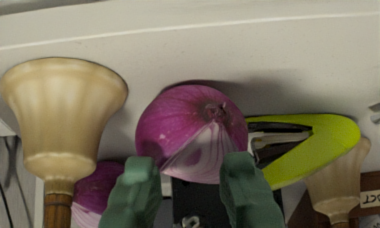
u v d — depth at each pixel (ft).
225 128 0.879
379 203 1.642
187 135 0.863
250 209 0.726
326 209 1.340
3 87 0.904
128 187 0.791
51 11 0.845
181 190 1.352
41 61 0.853
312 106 1.141
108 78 0.912
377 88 1.077
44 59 0.854
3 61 0.856
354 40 0.883
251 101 1.092
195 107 0.883
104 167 1.292
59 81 0.865
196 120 0.869
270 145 1.182
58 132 0.857
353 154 1.337
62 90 0.869
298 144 1.151
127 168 0.800
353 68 0.983
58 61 0.857
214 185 1.368
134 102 1.054
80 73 0.873
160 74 0.951
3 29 0.836
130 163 0.808
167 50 0.874
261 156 1.131
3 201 2.681
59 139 0.853
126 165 0.810
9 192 2.705
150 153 0.884
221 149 0.922
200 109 0.877
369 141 1.373
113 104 0.962
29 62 0.856
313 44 0.889
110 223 0.708
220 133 0.890
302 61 0.944
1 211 2.655
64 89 0.869
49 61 0.854
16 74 0.867
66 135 0.860
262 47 0.887
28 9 0.969
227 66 0.942
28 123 0.873
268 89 1.044
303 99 1.103
